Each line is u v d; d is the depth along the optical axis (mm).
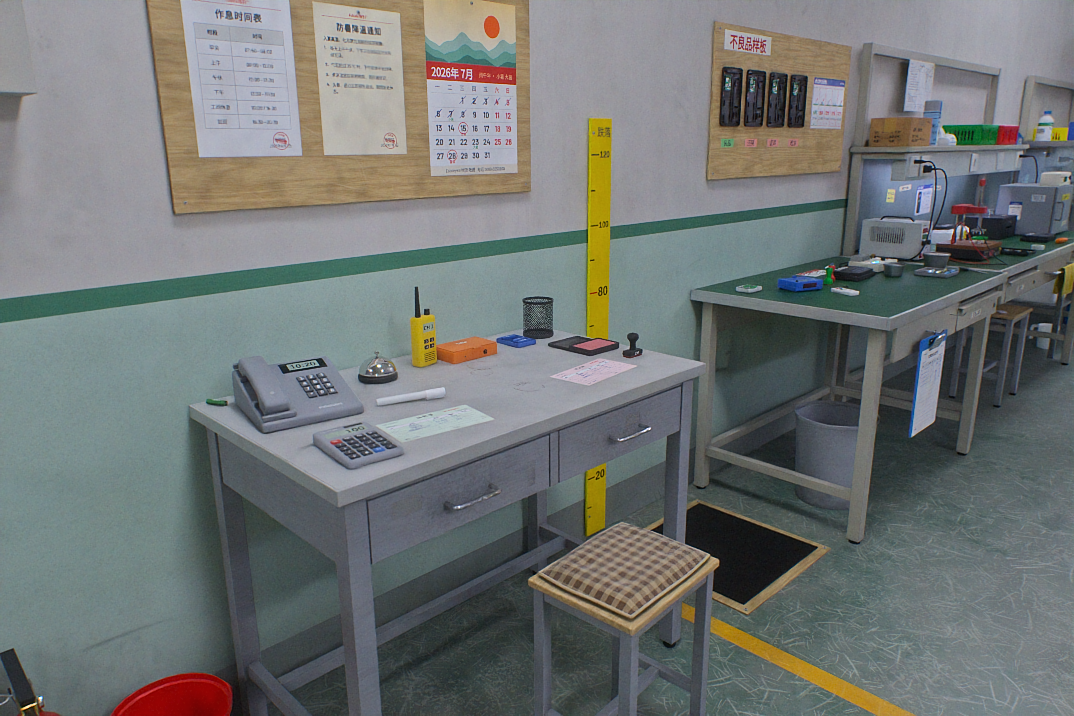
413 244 1827
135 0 1327
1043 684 1813
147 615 1539
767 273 2988
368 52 1638
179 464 1529
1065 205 4123
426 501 1280
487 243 1988
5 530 1336
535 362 1788
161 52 1358
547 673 1495
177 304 1470
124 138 1354
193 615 1608
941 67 3892
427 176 1802
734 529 2532
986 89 4418
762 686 1814
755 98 2710
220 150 1459
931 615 2081
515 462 1415
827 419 2844
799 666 1882
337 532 1195
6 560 1345
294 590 1770
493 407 1483
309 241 1638
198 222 1469
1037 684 1813
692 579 1440
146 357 1448
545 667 1486
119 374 1420
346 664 1264
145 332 1438
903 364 4285
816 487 2511
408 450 1276
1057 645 1952
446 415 1439
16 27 1138
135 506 1484
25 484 1344
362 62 1632
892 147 3198
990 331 5192
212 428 1443
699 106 2521
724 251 2786
